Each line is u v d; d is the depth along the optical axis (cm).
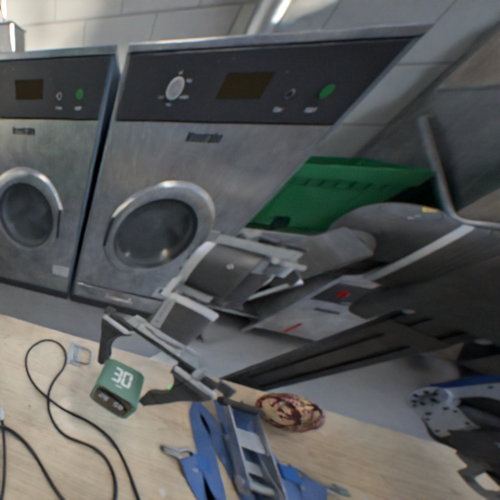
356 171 84.2
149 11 101.9
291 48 56.5
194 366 20.7
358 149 111.5
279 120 66.5
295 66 58.4
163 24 103.3
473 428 27.8
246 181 80.8
